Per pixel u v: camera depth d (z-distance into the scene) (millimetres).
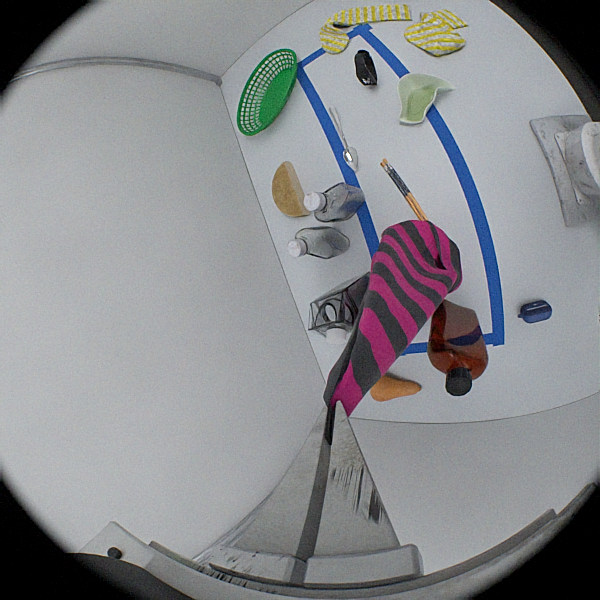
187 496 228
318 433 95
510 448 218
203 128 425
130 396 233
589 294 145
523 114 144
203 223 401
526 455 171
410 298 218
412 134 289
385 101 287
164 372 288
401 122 290
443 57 178
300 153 426
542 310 203
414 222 328
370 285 221
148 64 266
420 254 312
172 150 355
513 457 193
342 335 314
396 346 168
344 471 62
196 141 406
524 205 213
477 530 97
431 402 415
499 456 221
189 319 346
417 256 306
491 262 279
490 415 323
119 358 237
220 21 230
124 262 270
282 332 513
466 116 218
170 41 230
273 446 407
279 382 470
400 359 438
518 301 260
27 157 98
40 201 145
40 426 92
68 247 194
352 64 280
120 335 247
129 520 120
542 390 232
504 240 255
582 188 103
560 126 92
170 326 316
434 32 137
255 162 503
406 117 275
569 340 186
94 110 195
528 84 98
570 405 164
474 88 180
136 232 291
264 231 534
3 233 86
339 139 367
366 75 240
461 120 227
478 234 282
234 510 276
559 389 199
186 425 287
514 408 281
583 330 159
